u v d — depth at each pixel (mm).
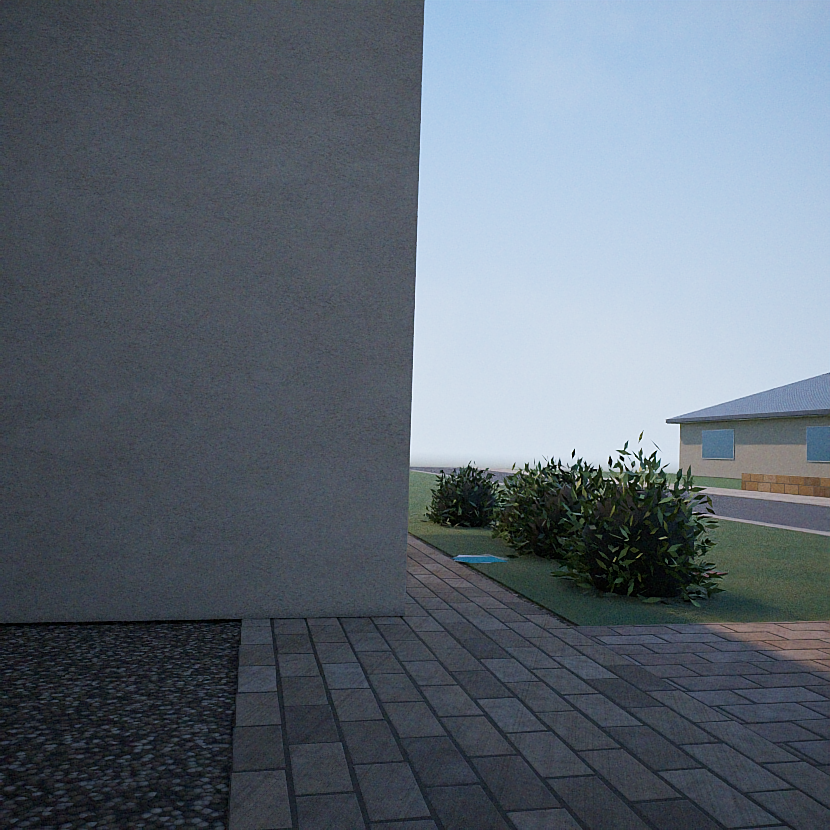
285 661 2194
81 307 2629
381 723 1723
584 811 1328
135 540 2638
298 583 2755
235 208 2759
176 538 2668
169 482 2670
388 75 2907
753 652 2472
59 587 2578
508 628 2703
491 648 2414
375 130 2887
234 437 2726
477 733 1679
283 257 2791
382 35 2908
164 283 2694
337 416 2811
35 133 2619
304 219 2813
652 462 3684
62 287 2618
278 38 2819
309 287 2807
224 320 2735
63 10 2655
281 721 1719
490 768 1496
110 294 2652
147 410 2664
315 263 2816
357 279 2849
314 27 2851
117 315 2654
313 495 2780
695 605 3221
